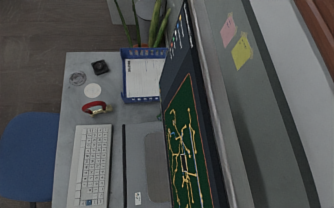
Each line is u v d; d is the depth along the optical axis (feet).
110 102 2.133
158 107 2.199
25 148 2.689
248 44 1.402
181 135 0.894
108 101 2.134
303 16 0.855
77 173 1.772
